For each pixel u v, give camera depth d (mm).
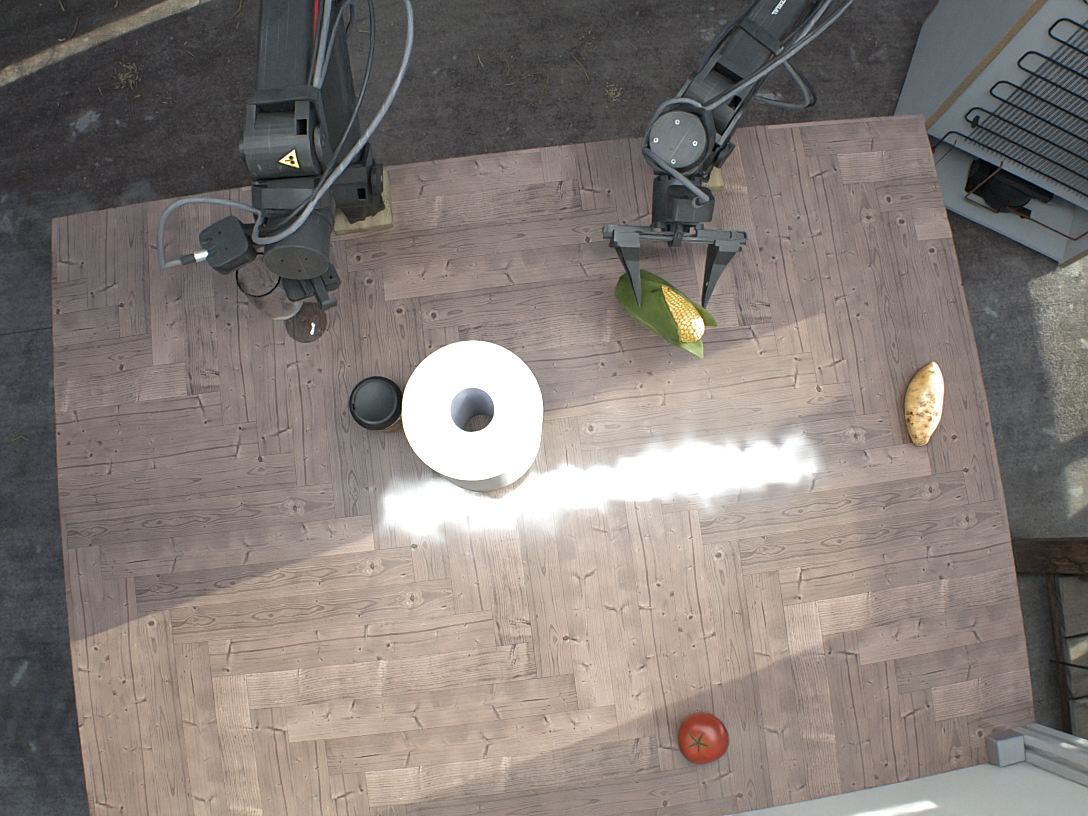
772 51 947
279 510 1122
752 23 949
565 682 1092
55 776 1827
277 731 1079
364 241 1177
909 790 1034
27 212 2028
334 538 1117
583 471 1132
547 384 1149
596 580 1111
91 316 1159
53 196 2034
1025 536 1925
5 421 1949
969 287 2014
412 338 1157
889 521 1125
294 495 1125
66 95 2076
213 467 1129
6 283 2000
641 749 1079
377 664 1093
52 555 1903
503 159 1196
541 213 1184
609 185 1191
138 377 1147
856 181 1196
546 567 1113
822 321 1165
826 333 1162
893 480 1133
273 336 1156
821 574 1114
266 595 1105
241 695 1085
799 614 1106
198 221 1180
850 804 1025
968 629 1103
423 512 1123
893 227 1186
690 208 908
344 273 1170
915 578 1113
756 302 1168
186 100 2073
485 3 2116
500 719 1084
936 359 1158
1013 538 1924
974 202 1980
